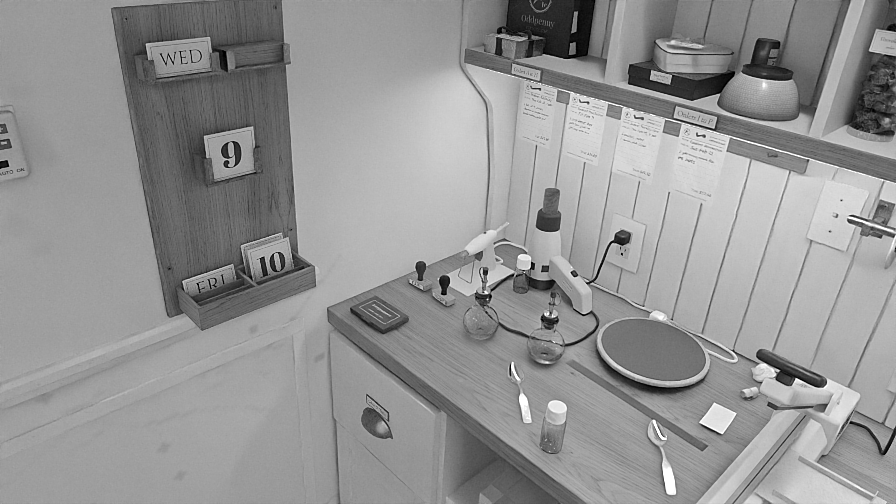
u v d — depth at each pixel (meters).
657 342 1.301
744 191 1.221
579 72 1.226
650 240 1.406
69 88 0.905
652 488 1.008
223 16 1.004
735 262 1.277
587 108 1.404
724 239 1.279
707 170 1.245
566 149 1.479
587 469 1.037
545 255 1.468
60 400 1.070
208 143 1.028
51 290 0.993
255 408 1.383
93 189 0.980
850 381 1.181
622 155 1.375
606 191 1.453
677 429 1.126
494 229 1.697
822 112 0.915
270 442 1.454
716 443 1.100
